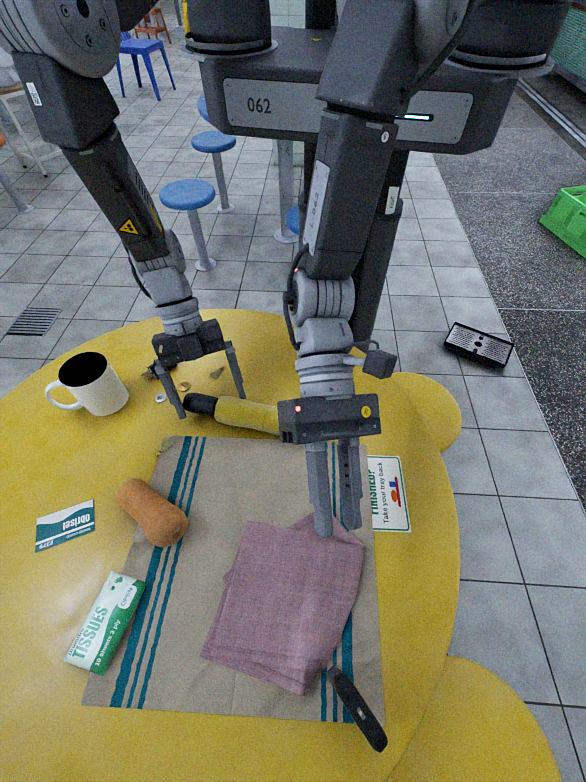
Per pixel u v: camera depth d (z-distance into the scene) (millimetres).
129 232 449
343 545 503
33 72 317
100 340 781
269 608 470
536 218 2527
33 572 506
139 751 398
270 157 3185
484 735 624
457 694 654
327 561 492
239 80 464
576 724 957
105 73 333
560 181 2867
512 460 1412
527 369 1694
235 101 484
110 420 657
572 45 4019
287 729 408
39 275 2149
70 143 348
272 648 445
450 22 252
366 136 274
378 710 416
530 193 2751
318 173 317
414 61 267
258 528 531
